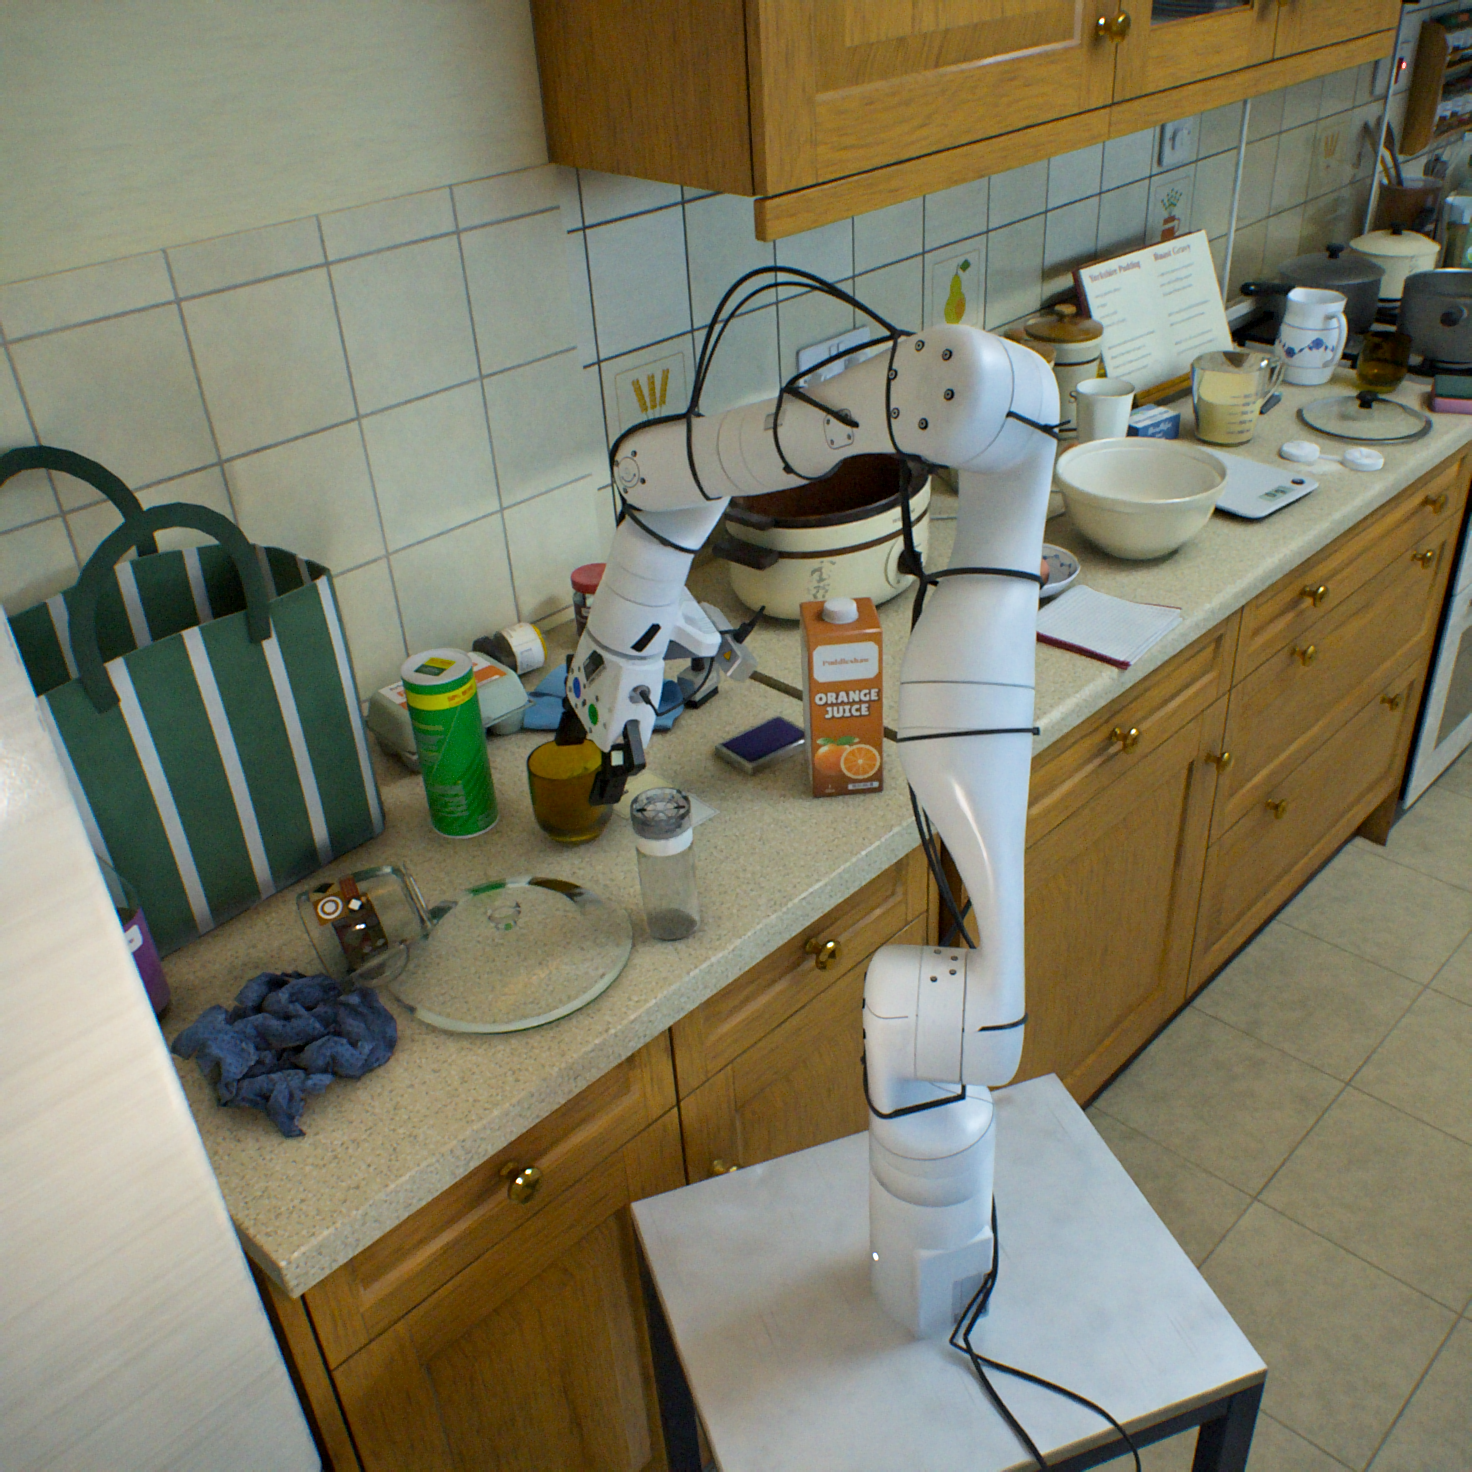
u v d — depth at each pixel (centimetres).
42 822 71.8
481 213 152.4
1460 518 248.8
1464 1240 209.0
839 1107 162.6
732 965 130.0
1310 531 197.4
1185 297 241.8
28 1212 79.0
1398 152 313.9
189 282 132.5
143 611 135.9
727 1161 148.8
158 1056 81.8
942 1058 95.9
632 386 176.1
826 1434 104.9
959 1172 102.4
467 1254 123.0
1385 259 275.2
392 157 143.8
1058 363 221.3
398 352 150.9
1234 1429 111.1
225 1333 92.8
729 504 175.8
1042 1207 121.2
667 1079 135.8
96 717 117.3
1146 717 184.2
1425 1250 207.8
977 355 93.9
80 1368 85.3
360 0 135.9
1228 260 259.1
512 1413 136.3
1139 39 174.4
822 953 143.3
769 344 191.1
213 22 127.0
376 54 138.9
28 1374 82.7
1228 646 193.6
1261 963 259.9
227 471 141.5
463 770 139.9
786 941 143.9
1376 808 284.9
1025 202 221.5
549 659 174.0
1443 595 257.1
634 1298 145.9
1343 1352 194.7
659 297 174.4
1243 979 256.5
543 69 151.7
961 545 101.6
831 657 139.0
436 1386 127.5
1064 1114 129.6
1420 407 235.0
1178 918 215.6
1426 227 298.4
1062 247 232.9
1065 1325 111.7
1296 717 223.3
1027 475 99.6
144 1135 82.8
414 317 150.8
